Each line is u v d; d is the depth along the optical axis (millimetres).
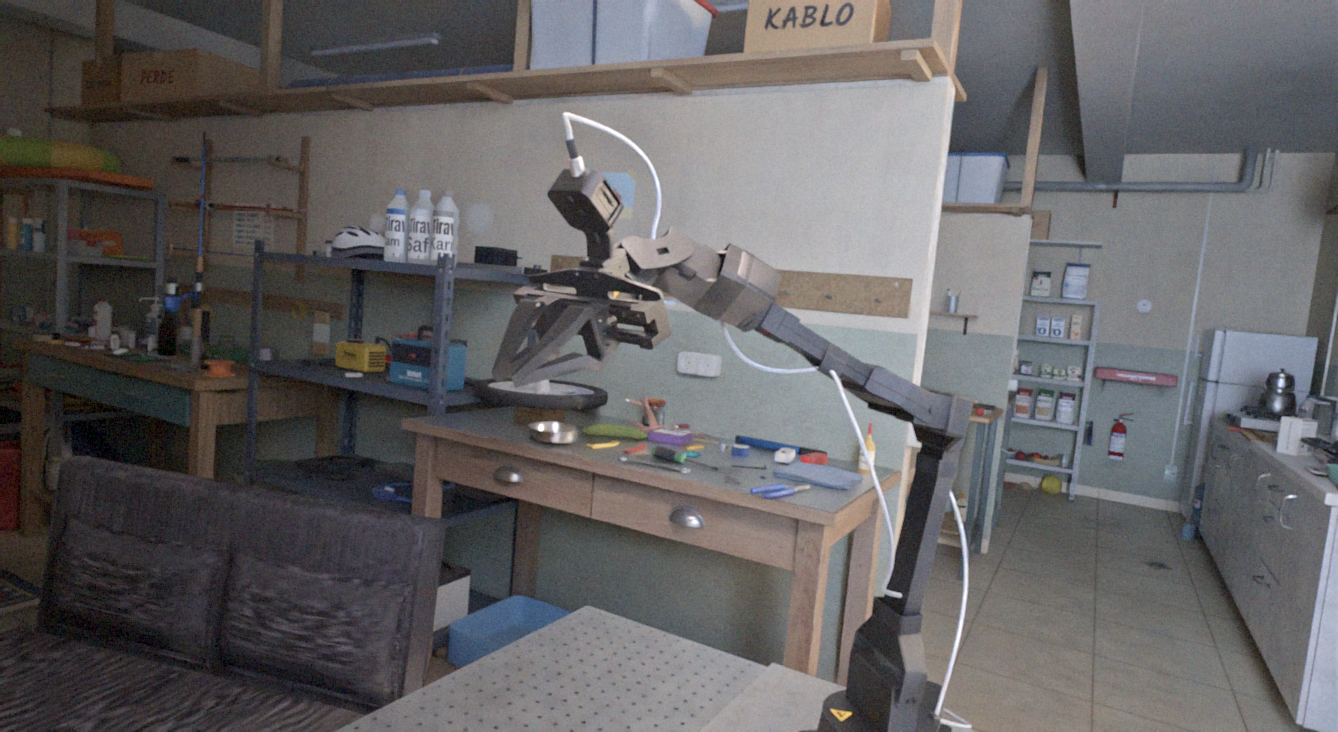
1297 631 2704
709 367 2388
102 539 2152
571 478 2001
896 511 2153
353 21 4653
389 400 3123
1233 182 5871
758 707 1005
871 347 2173
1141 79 4396
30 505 3411
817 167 2233
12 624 2641
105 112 3853
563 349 2693
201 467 2763
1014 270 4405
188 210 3588
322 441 3201
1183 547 5057
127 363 2938
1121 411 6275
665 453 1980
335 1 4332
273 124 3427
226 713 1853
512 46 4856
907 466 2188
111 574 2077
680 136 2445
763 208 2317
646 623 2563
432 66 5489
